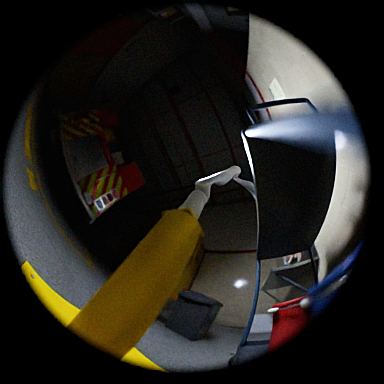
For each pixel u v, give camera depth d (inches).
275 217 13.93
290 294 14.99
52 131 29.67
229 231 128.77
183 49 68.45
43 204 12.97
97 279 20.40
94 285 14.28
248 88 41.91
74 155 46.98
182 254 9.40
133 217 322.82
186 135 159.50
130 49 38.66
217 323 31.07
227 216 158.65
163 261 7.82
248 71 26.06
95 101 102.33
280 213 13.22
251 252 84.93
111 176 75.54
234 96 93.07
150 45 44.55
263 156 11.33
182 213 13.23
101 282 20.99
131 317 2.77
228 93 111.52
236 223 135.80
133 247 170.17
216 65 67.72
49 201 20.90
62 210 42.66
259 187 13.37
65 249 14.78
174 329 12.20
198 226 13.23
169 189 227.69
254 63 16.51
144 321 3.01
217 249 110.70
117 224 319.03
